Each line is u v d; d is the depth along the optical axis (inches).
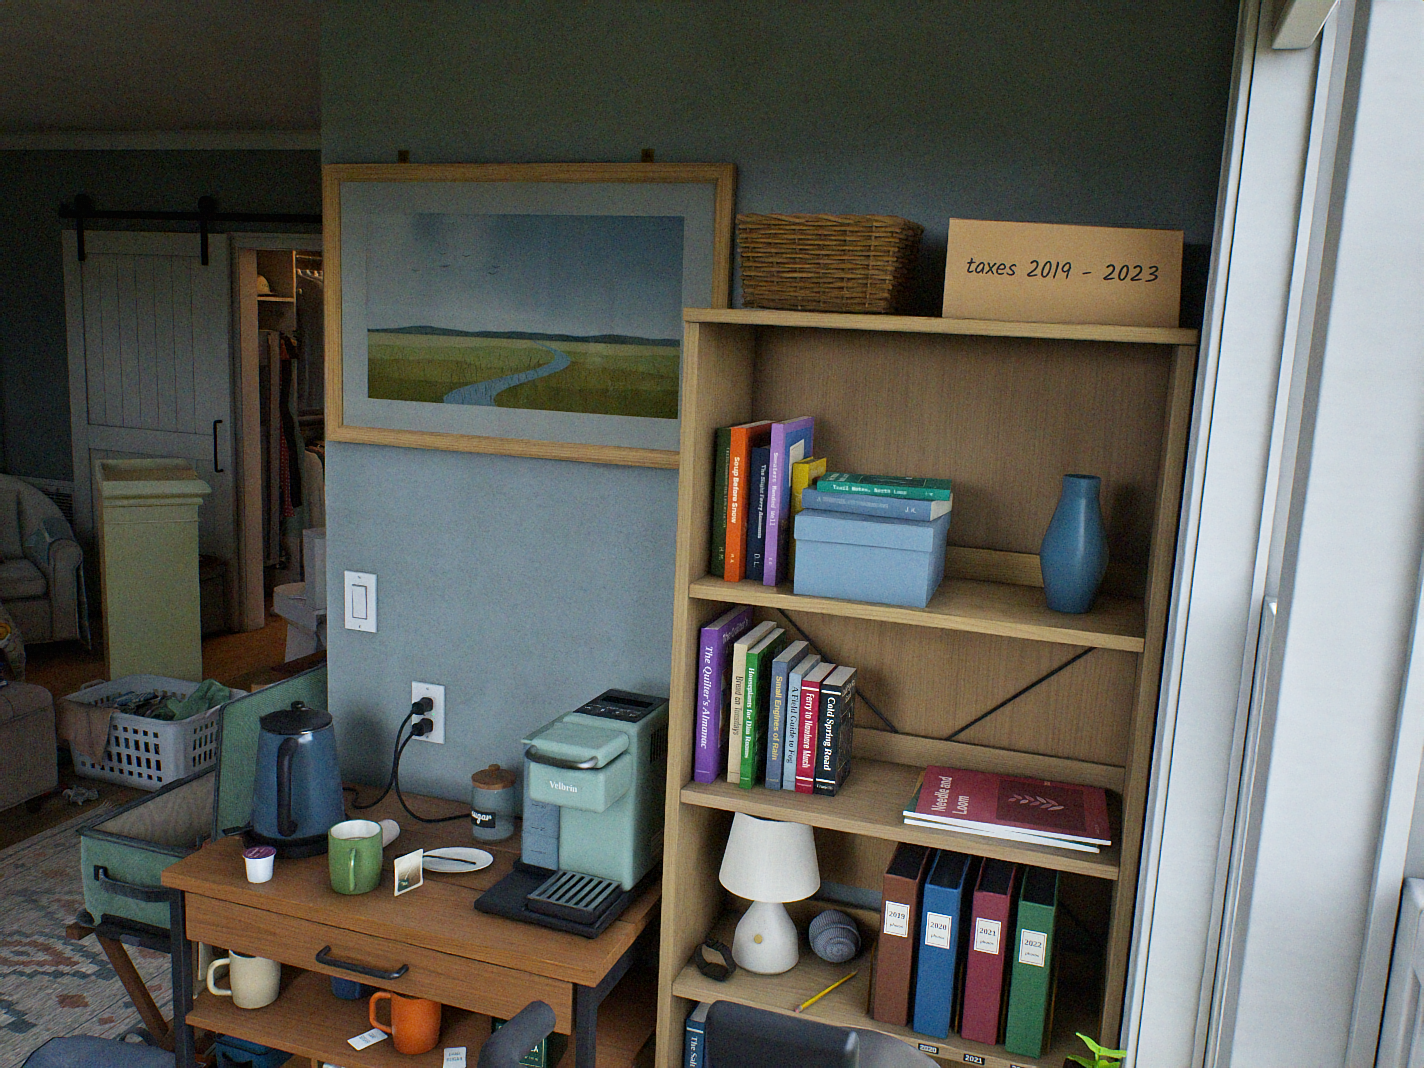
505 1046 32.81
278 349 262.30
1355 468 25.84
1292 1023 28.03
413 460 88.65
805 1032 30.05
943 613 65.94
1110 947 66.30
